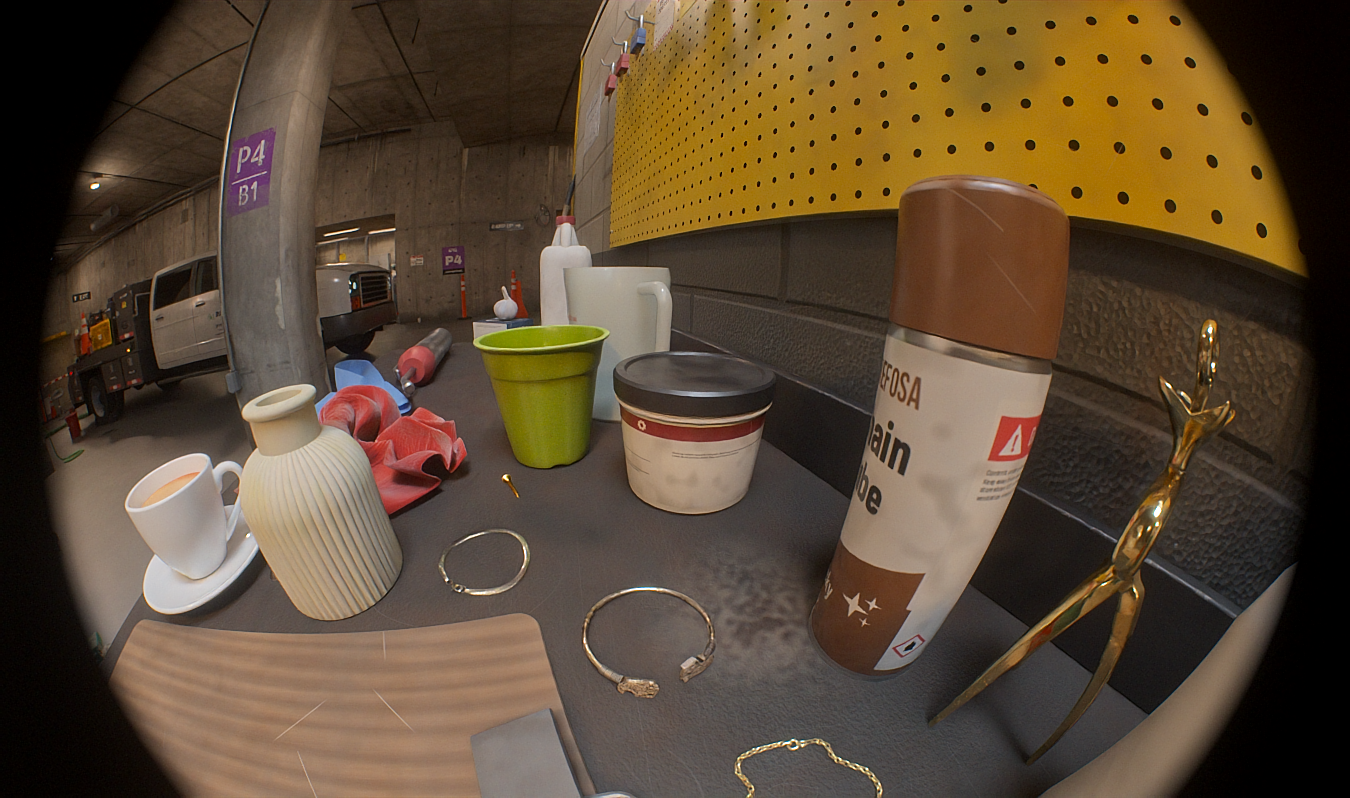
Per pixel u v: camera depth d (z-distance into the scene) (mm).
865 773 82
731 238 421
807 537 234
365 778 55
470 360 665
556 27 3255
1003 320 76
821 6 188
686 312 558
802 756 96
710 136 388
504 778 75
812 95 234
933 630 114
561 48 3986
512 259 8607
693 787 86
